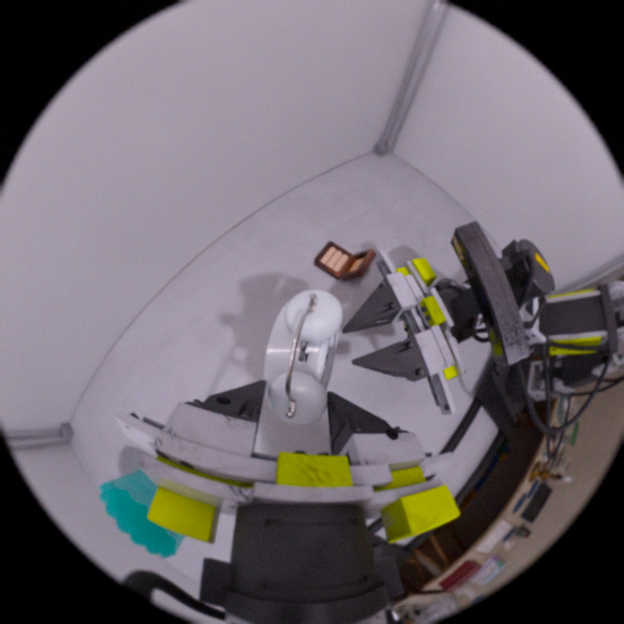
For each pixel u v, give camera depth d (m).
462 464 0.297
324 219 0.437
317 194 0.461
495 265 0.117
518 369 0.128
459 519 0.728
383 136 0.507
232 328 0.351
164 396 0.299
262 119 0.233
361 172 0.508
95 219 0.144
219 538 0.209
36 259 0.074
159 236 0.269
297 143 0.335
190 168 0.222
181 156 0.193
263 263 0.393
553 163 0.152
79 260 0.151
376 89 0.288
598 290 0.067
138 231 0.225
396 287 0.200
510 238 0.439
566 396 0.151
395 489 0.062
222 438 0.071
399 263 0.421
